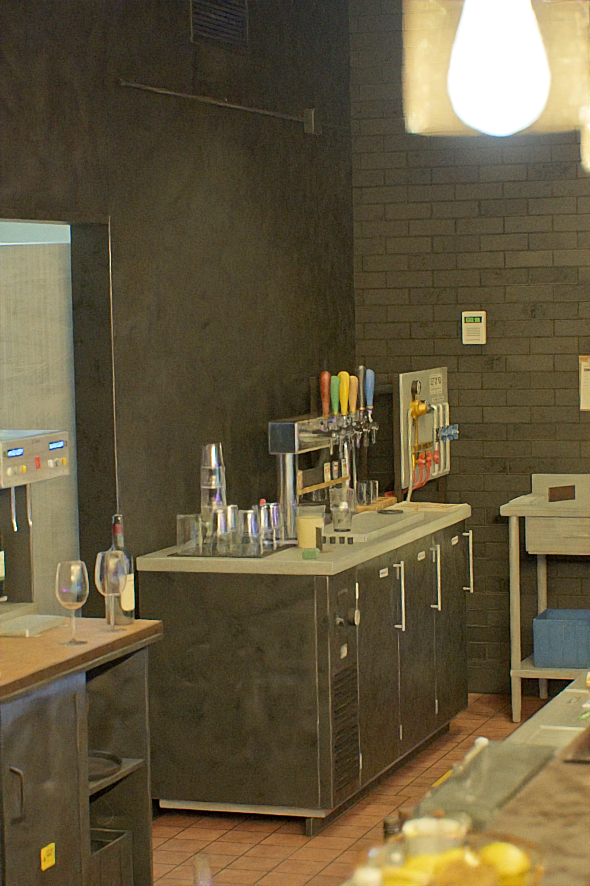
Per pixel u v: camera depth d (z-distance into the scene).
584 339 9.257
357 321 9.586
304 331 8.929
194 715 7.184
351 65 9.505
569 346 9.281
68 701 5.419
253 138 8.344
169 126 7.539
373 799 7.598
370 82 9.482
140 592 7.214
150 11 7.375
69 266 7.193
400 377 8.775
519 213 9.308
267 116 8.495
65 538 7.274
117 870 5.862
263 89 8.450
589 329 9.247
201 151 7.827
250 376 8.319
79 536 7.146
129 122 7.207
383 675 7.588
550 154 9.244
